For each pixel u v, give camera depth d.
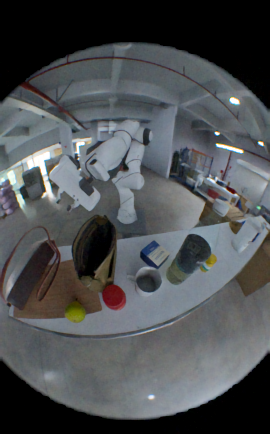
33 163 4.408
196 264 0.223
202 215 2.099
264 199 2.408
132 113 4.112
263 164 1.725
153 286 0.335
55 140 4.105
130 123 0.346
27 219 2.097
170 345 0.611
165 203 2.731
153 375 0.361
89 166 0.248
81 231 0.290
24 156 3.630
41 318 0.188
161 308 0.278
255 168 2.350
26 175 2.382
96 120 4.563
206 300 0.273
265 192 2.223
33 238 1.583
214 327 0.638
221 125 2.403
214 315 0.755
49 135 3.647
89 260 0.326
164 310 0.272
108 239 0.415
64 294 0.282
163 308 0.277
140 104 3.493
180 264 0.266
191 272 0.253
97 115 3.794
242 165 3.249
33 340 0.385
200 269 0.379
